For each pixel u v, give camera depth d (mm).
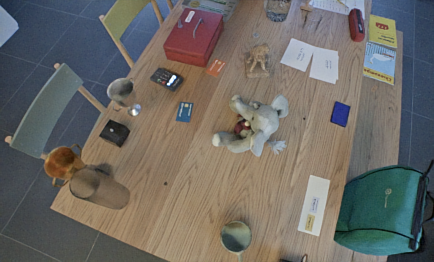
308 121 975
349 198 980
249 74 1011
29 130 895
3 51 1999
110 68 1951
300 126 966
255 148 756
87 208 824
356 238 853
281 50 1105
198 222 823
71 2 2244
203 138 935
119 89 881
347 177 1207
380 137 1294
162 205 840
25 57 1981
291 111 989
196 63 1037
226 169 894
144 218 821
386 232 720
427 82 2009
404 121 1854
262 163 906
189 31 1023
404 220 714
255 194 864
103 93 1861
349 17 1180
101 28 2117
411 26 2263
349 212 954
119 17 1154
